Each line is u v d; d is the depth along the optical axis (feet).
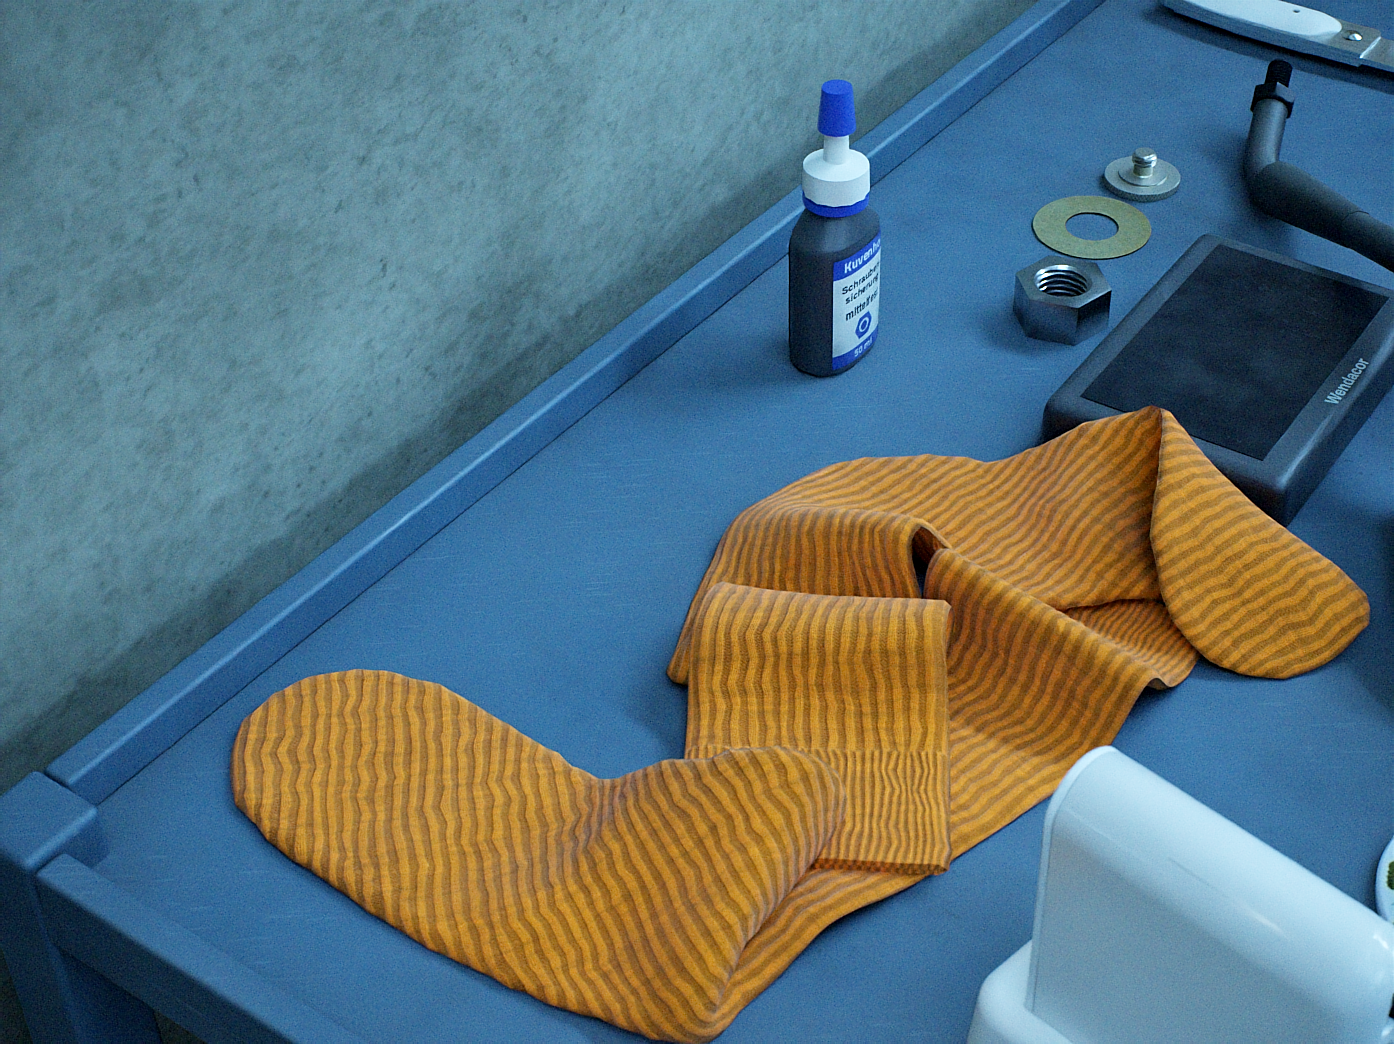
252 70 2.183
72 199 2.057
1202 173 2.984
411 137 2.412
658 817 2.018
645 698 2.260
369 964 2.012
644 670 2.291
